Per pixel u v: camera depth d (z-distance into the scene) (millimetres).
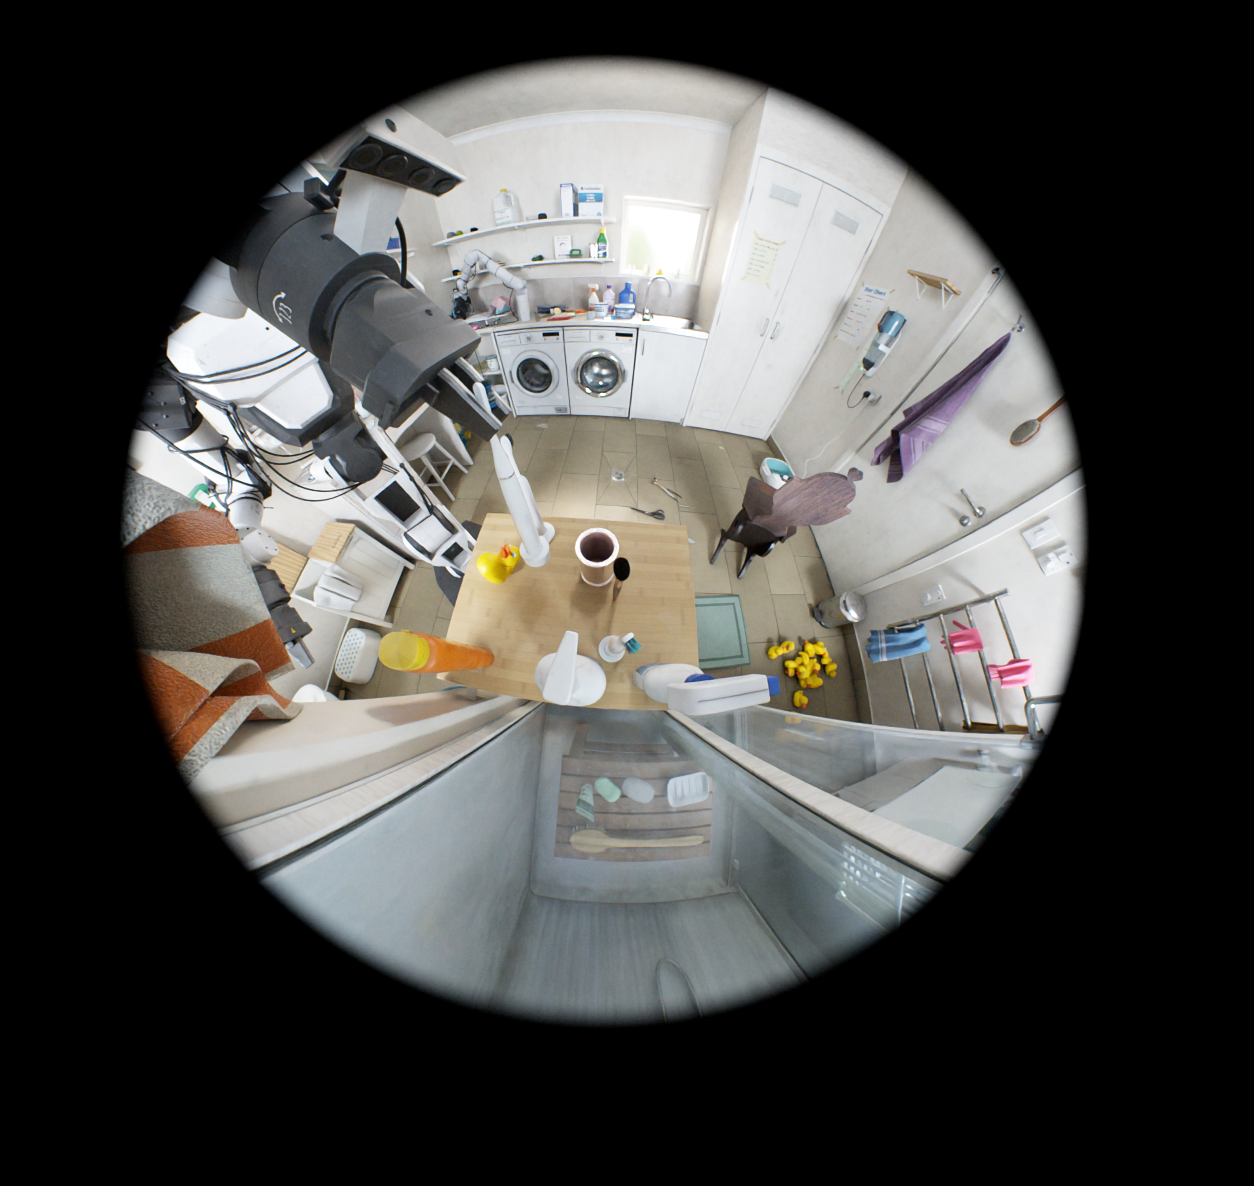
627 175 724
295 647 237
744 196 551
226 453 179
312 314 53
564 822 412
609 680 377
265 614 100
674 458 1853
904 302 502
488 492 1632
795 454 1682
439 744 232
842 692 927
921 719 500
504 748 426
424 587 1243
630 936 274
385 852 95
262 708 68
